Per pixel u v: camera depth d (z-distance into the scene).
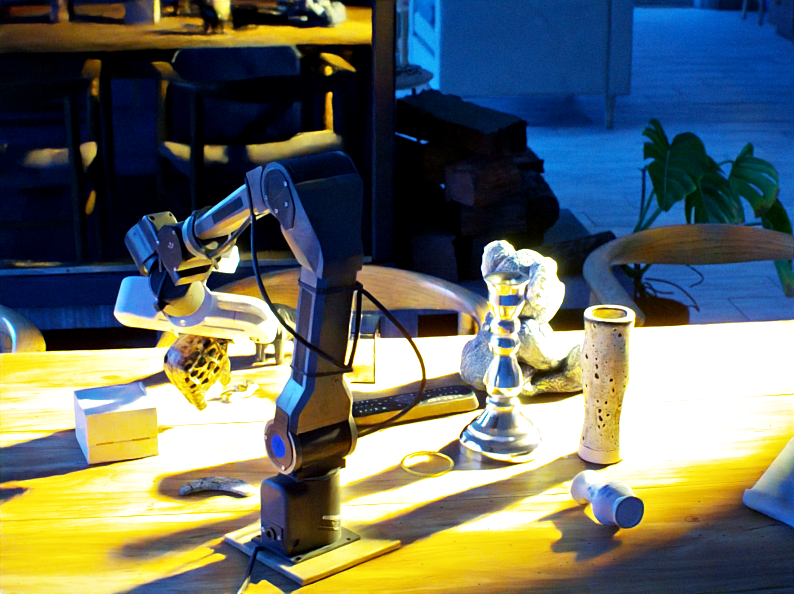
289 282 2.897
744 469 2.008
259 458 2.038
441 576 1.747
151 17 3.609
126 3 3.591
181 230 1.867
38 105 3.637
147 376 2.298
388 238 3.844
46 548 1.796
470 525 1.864
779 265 4.197
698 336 2.467
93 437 2.003
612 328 1.964
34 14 3.570
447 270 3.944
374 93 3.729
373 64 3.709
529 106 7.691
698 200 4.072
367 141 3.769
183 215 3.766
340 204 1.653
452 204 4.233
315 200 1.637
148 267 1.944
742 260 3.217
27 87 3.621
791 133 7.234
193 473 1.993
